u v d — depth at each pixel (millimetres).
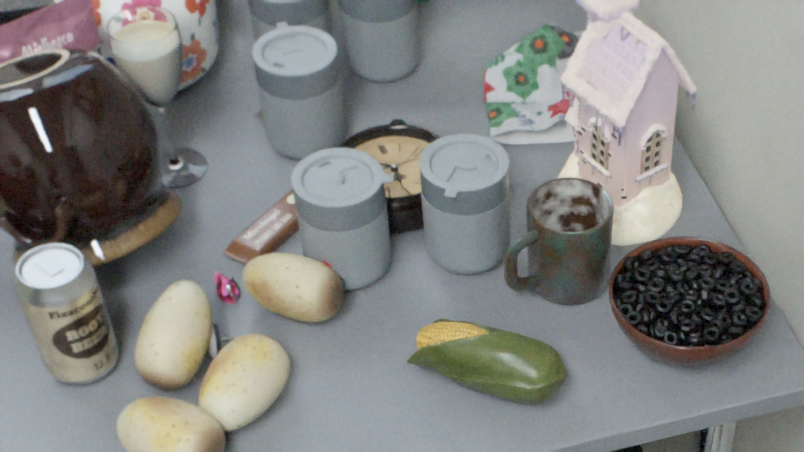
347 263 1362
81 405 1293
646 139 1381
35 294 1218
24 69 1304
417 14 1700
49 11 1403
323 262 1358
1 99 1259
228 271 1410
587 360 1355
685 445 1915
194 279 1401
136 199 1331
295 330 1363
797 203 1388
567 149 1552
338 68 1469
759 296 1350
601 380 1339
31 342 1339
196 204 1471
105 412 1289
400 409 1306
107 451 1261
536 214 1383
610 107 1345
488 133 1564
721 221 1489
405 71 1605
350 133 1554
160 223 1358
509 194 1384
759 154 1449
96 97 1283
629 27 1326
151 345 1263
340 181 1333
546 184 1370
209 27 1550
